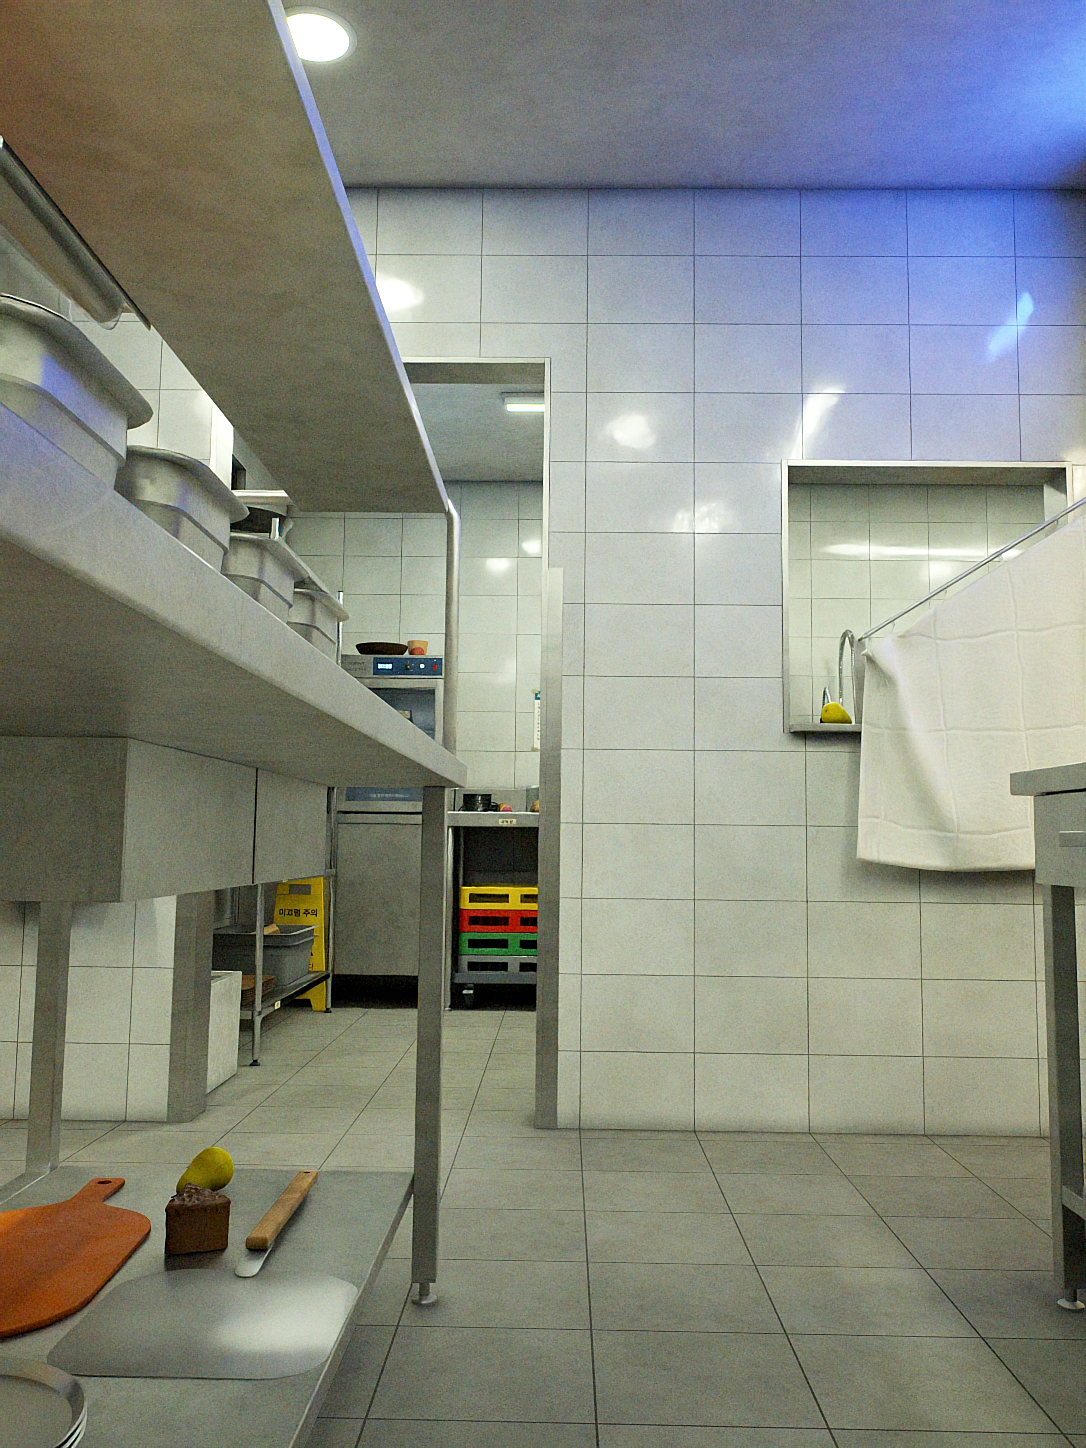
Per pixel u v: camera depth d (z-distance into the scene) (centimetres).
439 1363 172.5
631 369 335.1
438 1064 197.4
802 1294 200.7
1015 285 335.6
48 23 84.6
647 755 324.0
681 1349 178.3
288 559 98.3
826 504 615.8
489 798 548.7
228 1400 117.6
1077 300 334.9
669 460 332.3
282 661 71.5
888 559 612.3
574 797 323.2
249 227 112.5
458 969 532.3
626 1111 314.6
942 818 309.7
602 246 339.0
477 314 337.6
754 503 330.6
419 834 536.2
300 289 125.1
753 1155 289.8
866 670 316.2
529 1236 228.4
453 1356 174.9
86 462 59.8
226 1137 300.7
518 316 337.3
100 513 43.4
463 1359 173.9
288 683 73.2
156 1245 161.9
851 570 612.0
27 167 102.9
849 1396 163.8
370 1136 303.6
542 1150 292.0
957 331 334.6
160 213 110.2
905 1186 265.1
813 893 319.5
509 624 612.3
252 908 534.2
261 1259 153.8
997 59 282.8
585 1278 206.8
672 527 330.3
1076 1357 177.3
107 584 44.3
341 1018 502.1
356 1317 143.1
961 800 310.1
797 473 338.2
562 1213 242.7
